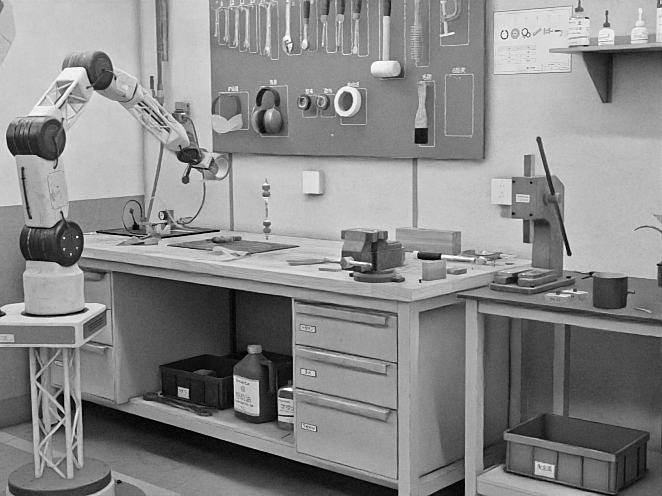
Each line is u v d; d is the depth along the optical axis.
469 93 3.702
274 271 3.418
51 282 3.322
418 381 3.239
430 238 3.773
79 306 3.393
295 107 4.257
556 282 3.156
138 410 4.135
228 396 4.015
